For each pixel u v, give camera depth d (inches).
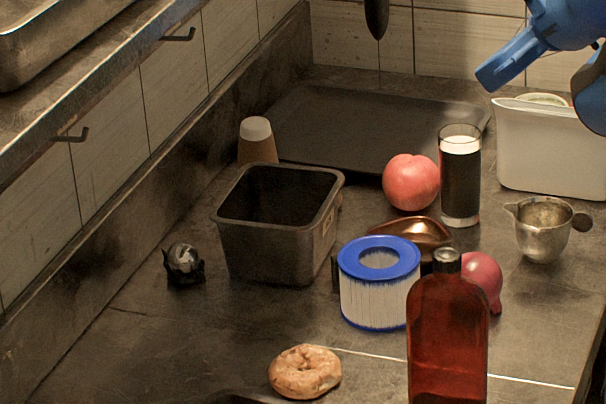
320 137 87.33
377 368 66.61
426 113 89.28
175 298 72.93
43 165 66.06
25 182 64.69
